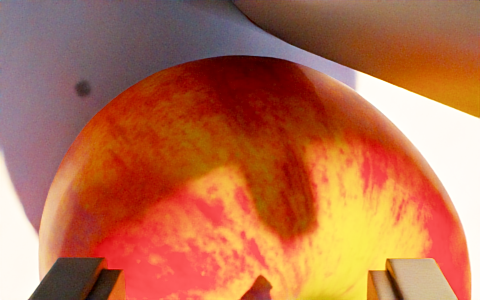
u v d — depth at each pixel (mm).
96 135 182
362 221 168
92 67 214
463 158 237
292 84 177
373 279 134
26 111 213
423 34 96
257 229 163
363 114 178
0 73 210
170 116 173
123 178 171
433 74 103
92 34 213
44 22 210
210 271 162
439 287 125
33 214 216
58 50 212
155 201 166
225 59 187
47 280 128
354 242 168
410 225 173
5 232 216
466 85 97
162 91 180
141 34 215
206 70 182
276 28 147
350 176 168
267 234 163
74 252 173
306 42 140
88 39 213
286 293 166
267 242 163
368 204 169
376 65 119
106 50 214
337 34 121
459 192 238
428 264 135
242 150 166
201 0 178
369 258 170
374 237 169
